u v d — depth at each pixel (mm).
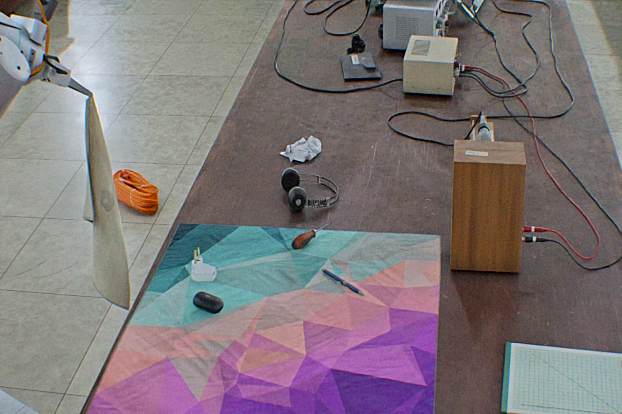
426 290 2173
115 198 2304
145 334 2058
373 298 2153
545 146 2800
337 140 2873
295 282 2219
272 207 2530
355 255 2312
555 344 1982
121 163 5157
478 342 2001
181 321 2098
